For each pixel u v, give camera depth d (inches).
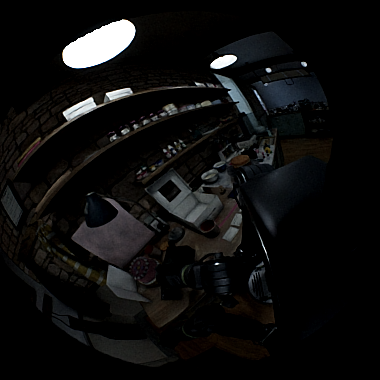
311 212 2.83
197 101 46.03
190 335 2.76
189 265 7.25
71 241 18.89
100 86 17.73
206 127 50.72
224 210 27.26
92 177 24.12
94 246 19.47
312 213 2.77
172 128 39.03
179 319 12.00
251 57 33.88
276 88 134.52
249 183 6.41
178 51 24.12
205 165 51.06
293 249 2.40
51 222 15.09
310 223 2.59
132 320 19.71
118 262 23.05
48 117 9.56
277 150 47.61
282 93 136.16
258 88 164.30
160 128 34.97
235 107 66.95
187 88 29.98
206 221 23.50
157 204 37.71
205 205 32.48
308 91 80.01
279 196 4.45
